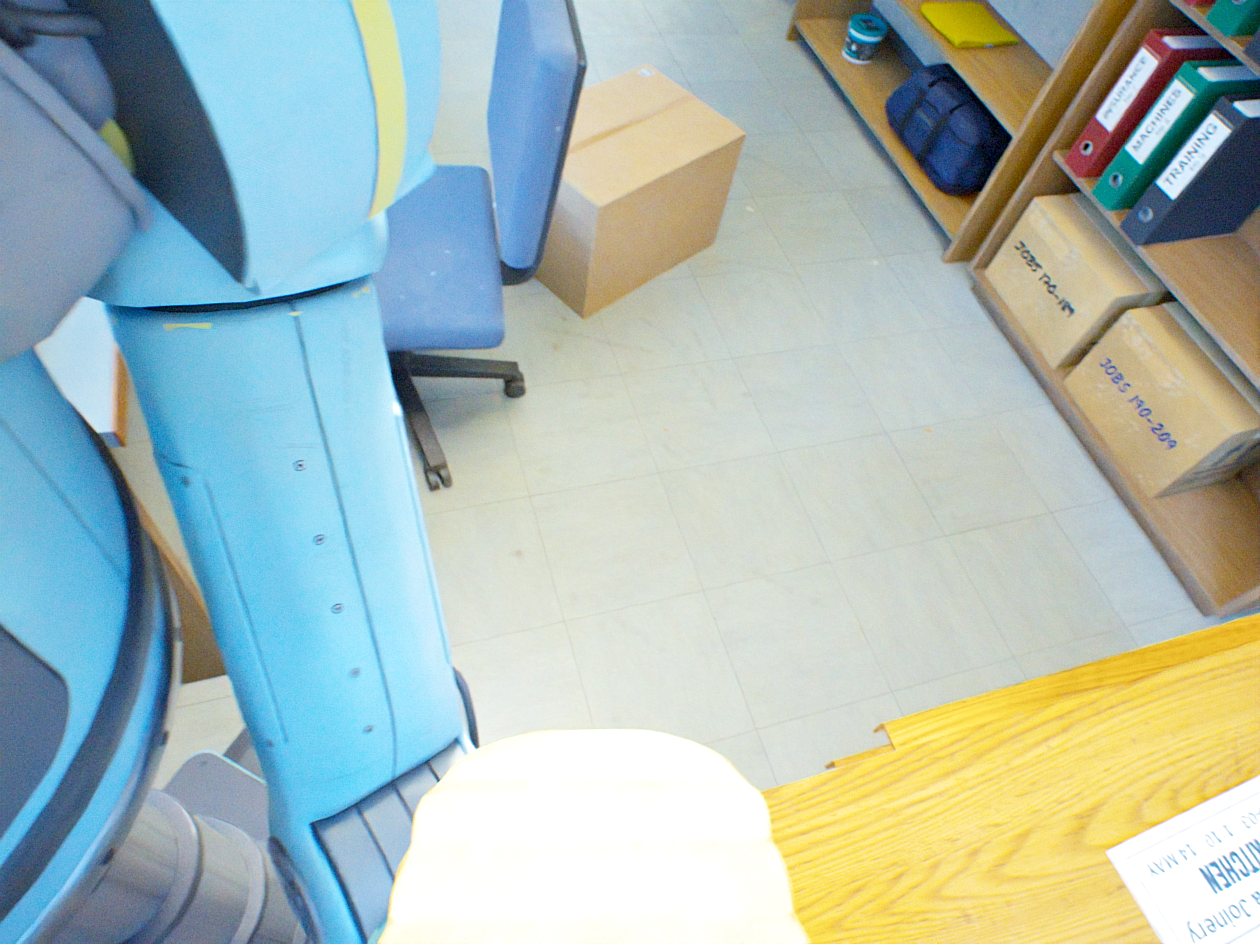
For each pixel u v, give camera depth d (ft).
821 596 5.710
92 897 1.548
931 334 7.370
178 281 0.869
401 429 1.161
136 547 1.098
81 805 0.964
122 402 3.022
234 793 3.783
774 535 5.937
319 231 0.847
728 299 7.252
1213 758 2.284
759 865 0.624
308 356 0.978
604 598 5.468
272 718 1.127
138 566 1.084
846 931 1.908
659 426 6.347
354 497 1.061
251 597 1.057
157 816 1.854
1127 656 2.574
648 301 7.097
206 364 0.935
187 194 0.778
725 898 0.594
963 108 7.750
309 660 1.091
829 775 2.106
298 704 1.120
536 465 5.984
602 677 5.162
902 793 2.107
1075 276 6.583
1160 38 5.563
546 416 6.246
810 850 1.997
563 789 0.707
